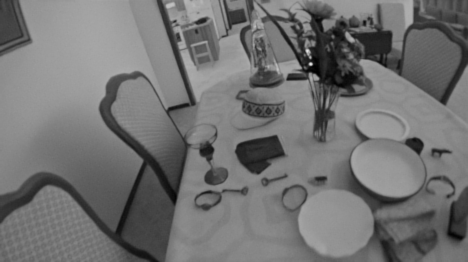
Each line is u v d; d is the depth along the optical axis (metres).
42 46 0.954
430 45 0.742
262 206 0.526
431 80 0.769
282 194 0.524
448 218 0.306
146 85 1.073
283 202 0.520
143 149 0.878
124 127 0.796
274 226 0.468
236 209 0.537
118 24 1.910
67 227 0.417
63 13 1.130
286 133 0.758
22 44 0.776
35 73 0.902
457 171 0.385
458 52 0.572
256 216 0.505
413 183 0.418
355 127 0.684
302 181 0.560
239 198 0.566
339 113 0.777
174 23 7.052
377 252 0.333
